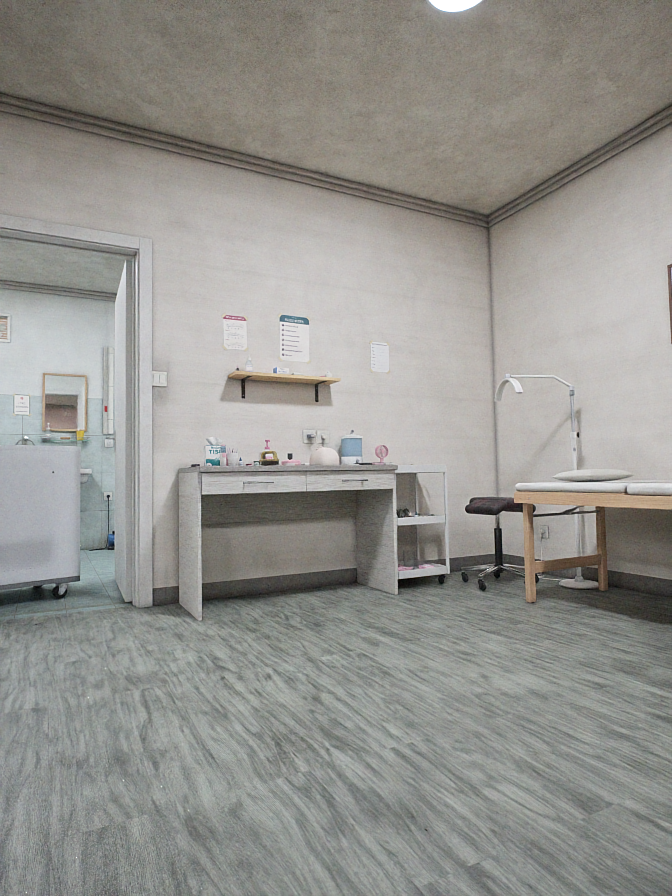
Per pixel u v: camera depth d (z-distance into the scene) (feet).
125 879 3.305
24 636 8.576
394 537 11.182
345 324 12.699
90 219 10.369
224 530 11.195
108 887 3.242
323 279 12.506
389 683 6.373
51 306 19.358
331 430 12.395
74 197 10.264
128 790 4.260
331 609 9.988
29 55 8.815
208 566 11.013
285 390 11.950
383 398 13.052
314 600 10.743
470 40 8.683
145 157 10.882
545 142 11.409
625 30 8.529
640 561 10.967
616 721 5.287
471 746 4.857
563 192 12.670
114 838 3.688
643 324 10.946
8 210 9.769
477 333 14.449
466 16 8.223
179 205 11.133
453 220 14.290
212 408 11.217
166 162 11.061
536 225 13.369
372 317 13.034
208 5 7.950
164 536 10.666
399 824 3.786
